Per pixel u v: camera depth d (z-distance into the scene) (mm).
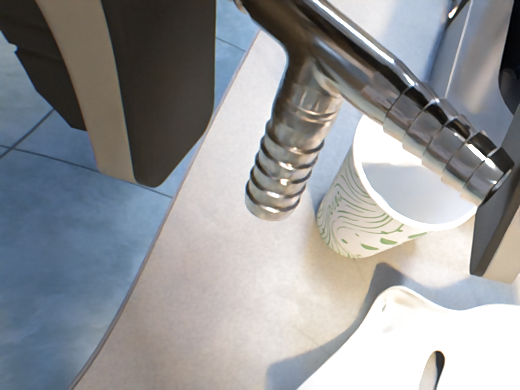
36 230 835
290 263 319
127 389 249
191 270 285
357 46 68
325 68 69
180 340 269
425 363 333
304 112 74
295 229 329
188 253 287
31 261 819
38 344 793
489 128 330
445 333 343
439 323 345
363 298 338
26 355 785
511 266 78
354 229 292
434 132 67
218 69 1109
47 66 63
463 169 66
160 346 262
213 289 288
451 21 482
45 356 792
